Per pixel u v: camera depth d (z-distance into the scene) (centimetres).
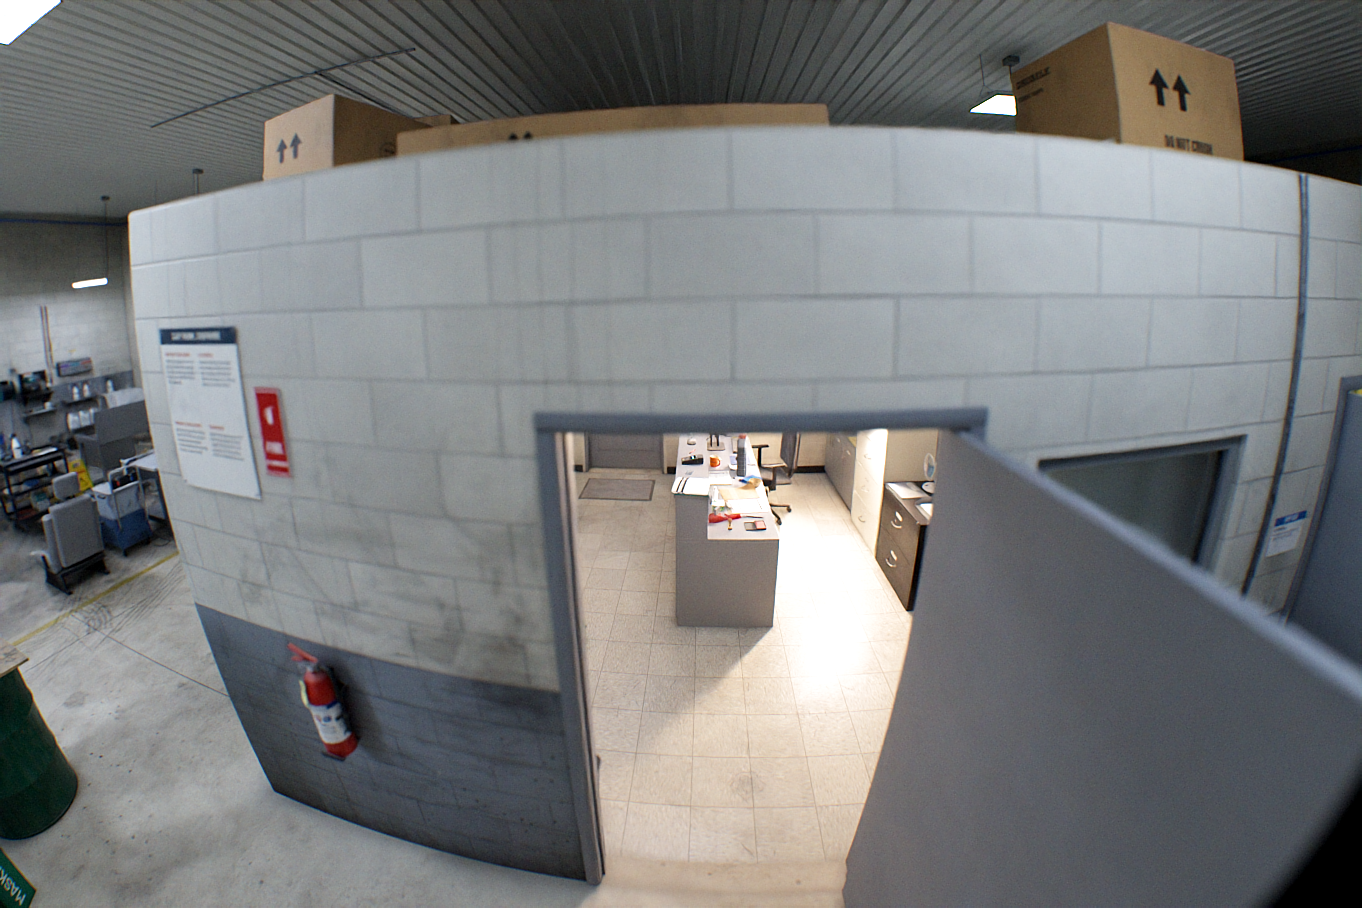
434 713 145.4
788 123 149.4
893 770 119.1
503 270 123.3
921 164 107.1
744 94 435.9
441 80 372.1
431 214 124.2
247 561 149.3
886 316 112.4
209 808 151.2
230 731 201.3
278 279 133.2
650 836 171.8
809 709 241.5
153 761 165.4
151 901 96.4
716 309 117.6
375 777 156.3
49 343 570.9
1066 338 106.2
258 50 272.8
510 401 127.0
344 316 131.1
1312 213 87.0
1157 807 35.6
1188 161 94.7
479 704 141.8
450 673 141.6
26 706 121.7
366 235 127.5
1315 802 15.7
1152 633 46.4
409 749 150.3
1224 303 96.9
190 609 300.1
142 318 144.5
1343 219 84.0
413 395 130.7
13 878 65.4
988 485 94.6
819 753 210.0
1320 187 85.1
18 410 512.2
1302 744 20.3
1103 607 57.0
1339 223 84.6
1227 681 32.7
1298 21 149.4
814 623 318.5
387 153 190.1
